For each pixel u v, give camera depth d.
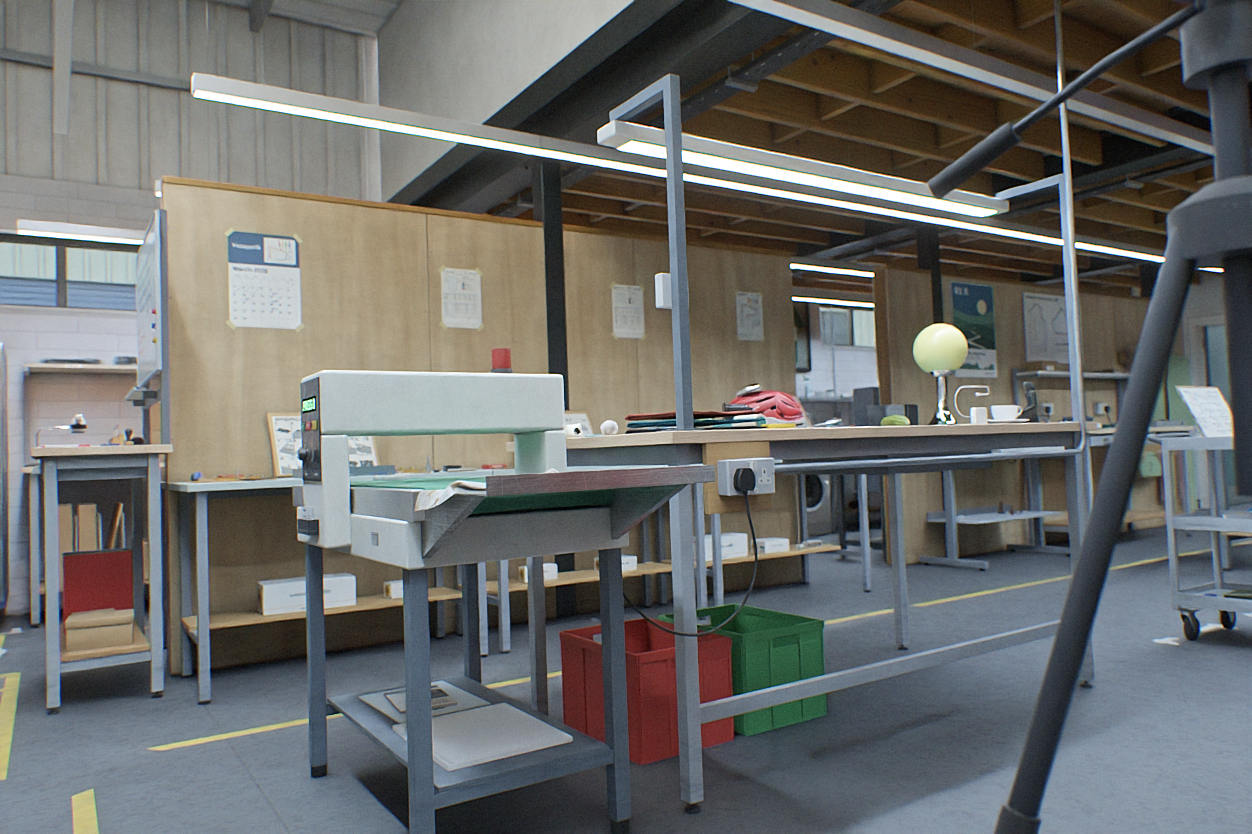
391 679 3.486
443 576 4.333
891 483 3.692
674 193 2.121
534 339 4.676
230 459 3.839
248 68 6.466
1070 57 3.864
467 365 4.462
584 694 2.669
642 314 5.061
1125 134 4.856
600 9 4.143
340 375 2.058
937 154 5.109
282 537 3.937
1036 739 0.716
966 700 2.914
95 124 5.915
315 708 2.426
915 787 2.195
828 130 4.630
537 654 2.745
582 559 4.761
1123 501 0.709
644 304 5.073
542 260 4.728
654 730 2.457
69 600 3.648
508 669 3.580
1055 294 7.336
